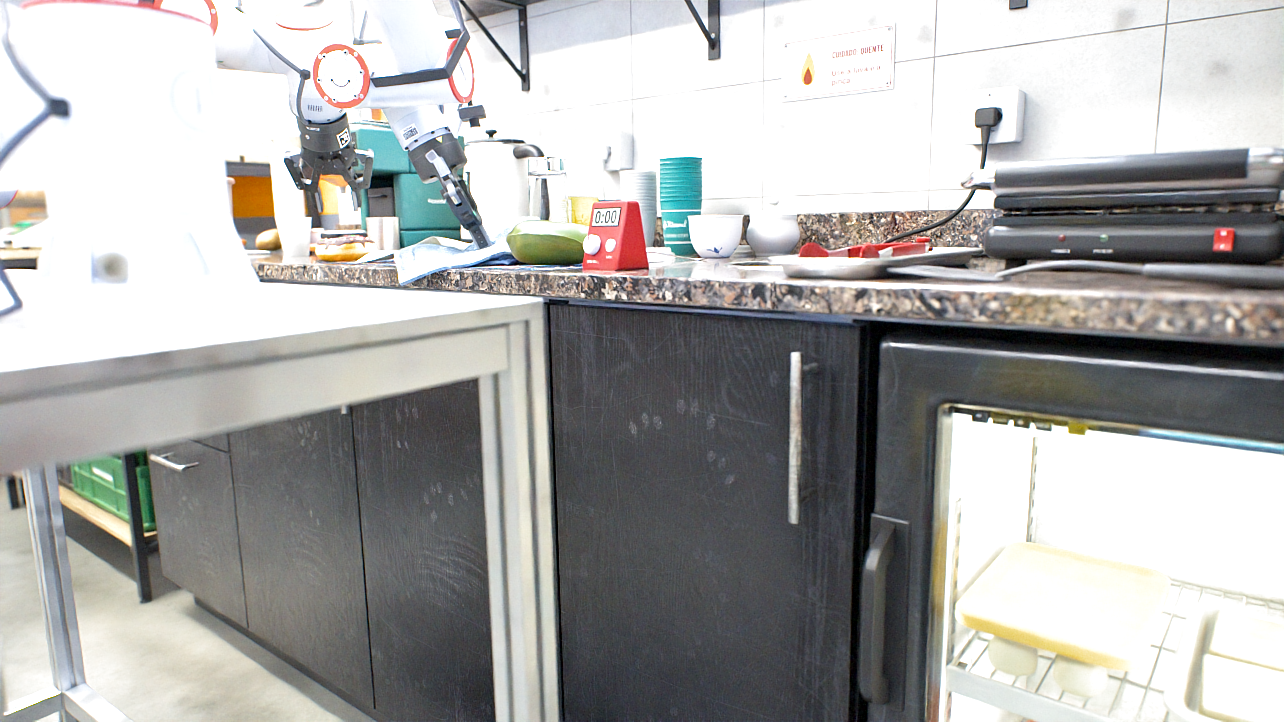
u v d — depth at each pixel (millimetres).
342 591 1463
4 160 522
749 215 1451
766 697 894
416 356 570
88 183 549
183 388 445
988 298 661
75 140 545
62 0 530
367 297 705
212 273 589
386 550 1349
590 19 1646
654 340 924
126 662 1822
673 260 1240
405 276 1114
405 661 1360
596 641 1055
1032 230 842
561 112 1732
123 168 552
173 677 1758
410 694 1365
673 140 1559
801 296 768
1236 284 610
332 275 1285
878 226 1304
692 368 895
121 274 557
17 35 565
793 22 1370
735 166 1480
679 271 956
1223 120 1024
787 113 1400
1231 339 600
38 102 546
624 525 994
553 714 722
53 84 541
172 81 565
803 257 835
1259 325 552
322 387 513
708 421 891
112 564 2361
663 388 925
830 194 1371
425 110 1145
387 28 957
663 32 1539
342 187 1912
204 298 579
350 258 1360
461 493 1196
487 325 620
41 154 564
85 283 547
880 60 1283
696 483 914
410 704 1369
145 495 2124
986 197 1215
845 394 783
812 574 835
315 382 509
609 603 1030
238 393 470
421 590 1299
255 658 1830
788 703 876
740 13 1431
